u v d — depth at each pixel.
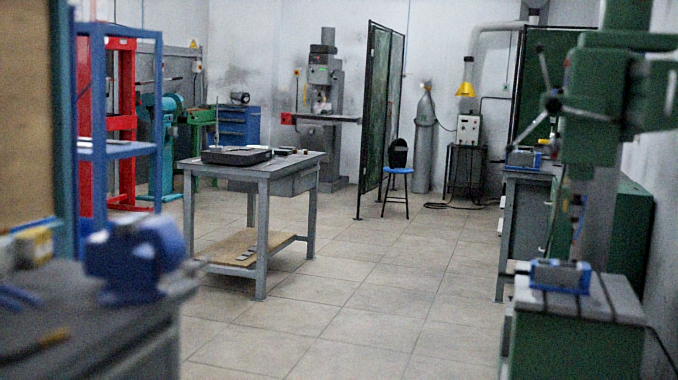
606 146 2.187
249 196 4.844
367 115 6.019
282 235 4.694
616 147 2.181
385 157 7.253
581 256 2.957
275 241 4.518
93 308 1.435
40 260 1.706
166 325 1.582
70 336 1.283
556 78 5.509
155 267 1.473
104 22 2.508
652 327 2.939
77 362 1.216
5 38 1.913
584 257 2.949
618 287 2.434
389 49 6.434
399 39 7.338
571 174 2.321
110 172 6.216
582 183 2.319
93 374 1.314
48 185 2.155
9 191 1.990
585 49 2.158
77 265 1.729
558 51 5.471
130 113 5.907
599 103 2.152
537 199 3.964
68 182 2.189
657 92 1.874
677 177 2.843
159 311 1.491
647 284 3.203
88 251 1.501
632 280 3.269
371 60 5.922
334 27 7.657
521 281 2.441
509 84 7.535
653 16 3.779
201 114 7.185
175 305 1.562
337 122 7.733
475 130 7.284
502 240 4.011
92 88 2.298
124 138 5.967
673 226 2.822
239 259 4.015
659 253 3.024
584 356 2.212
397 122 7.753
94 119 2.316
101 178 2.353
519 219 4.013
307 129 7.452
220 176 3.815
